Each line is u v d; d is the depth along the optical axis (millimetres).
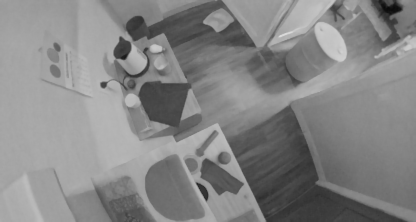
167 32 1915
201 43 1881
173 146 355
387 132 555
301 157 1653
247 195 760
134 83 855
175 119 852
